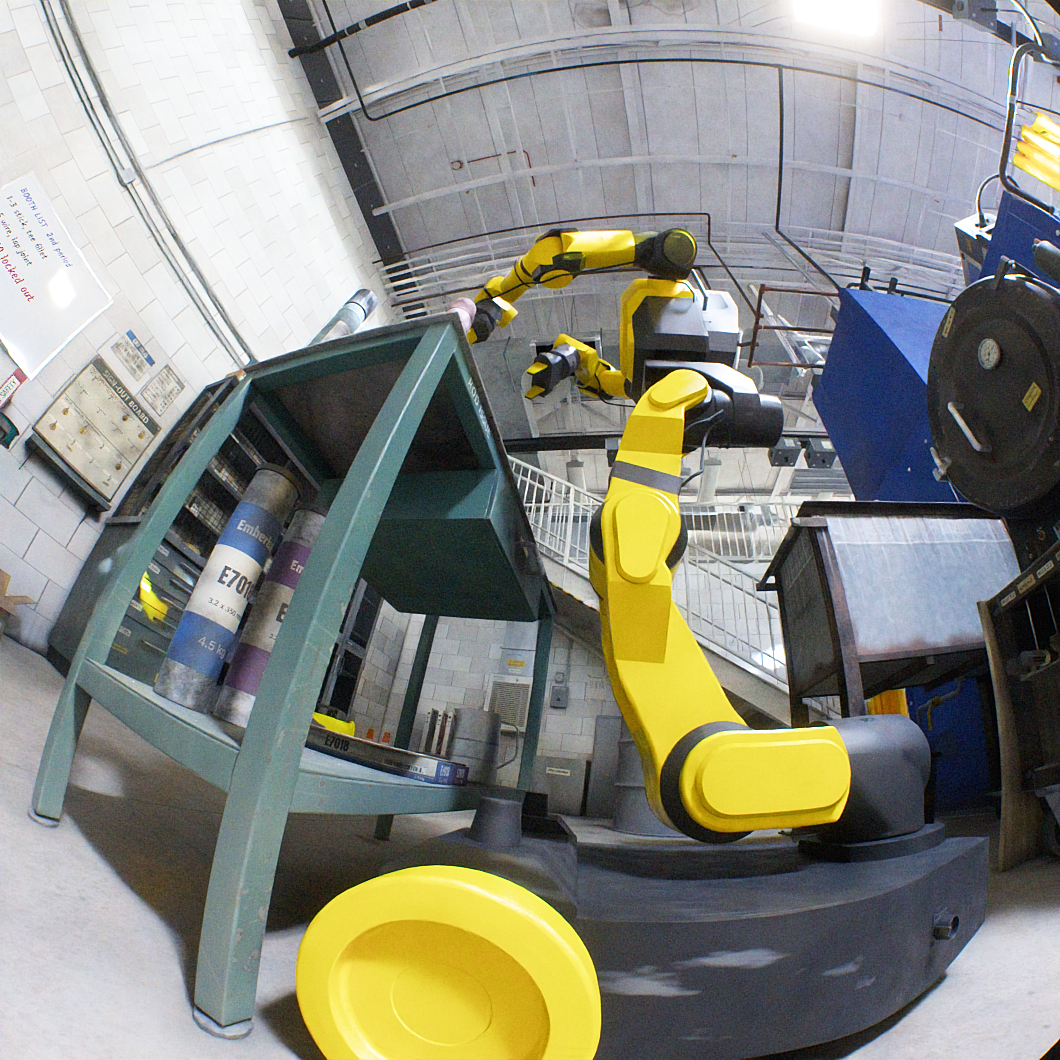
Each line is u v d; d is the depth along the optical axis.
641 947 0.189
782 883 0.259
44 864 0.151
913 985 0.105
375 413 0.707
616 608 0.500
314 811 0.262
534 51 2.270
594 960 0.188
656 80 2.769
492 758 0.940
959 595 0.801
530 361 4.935
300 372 0.598
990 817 0.657
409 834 1.125
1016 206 0.498
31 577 1.249
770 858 0.381
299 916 0.351
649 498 0.561
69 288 1.257
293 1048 0.118
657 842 1.563
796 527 1.082
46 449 1.241
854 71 1.851
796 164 2.839
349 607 3.753
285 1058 0.105
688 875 0.336
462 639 5.164
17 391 1.101
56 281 1.160
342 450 0.805
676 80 2.714
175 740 0.248
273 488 0.562
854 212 3.237
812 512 1.091
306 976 0.147
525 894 0.202
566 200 4.246
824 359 4.067
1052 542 0.403
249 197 2.411
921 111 1.813
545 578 1.133
